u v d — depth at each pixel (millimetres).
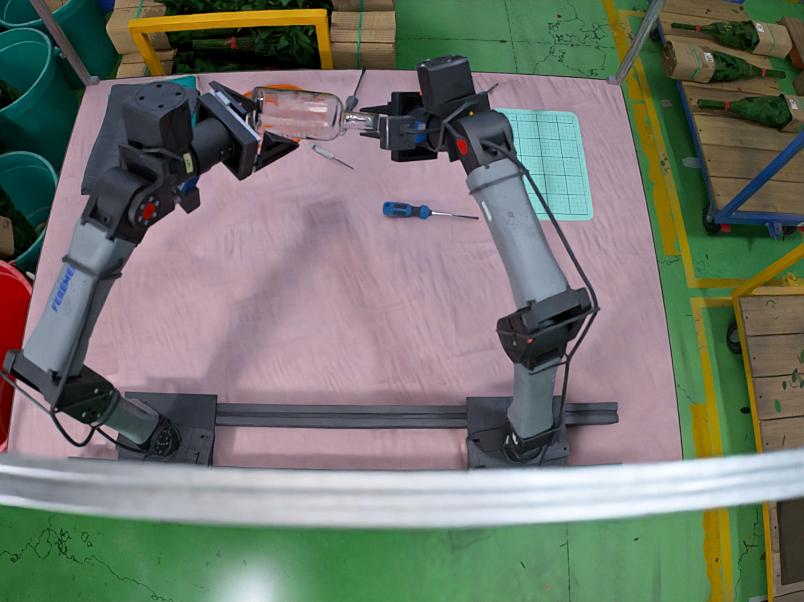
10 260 1560
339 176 1238
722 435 1875
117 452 1027
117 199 562
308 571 1713
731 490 195
